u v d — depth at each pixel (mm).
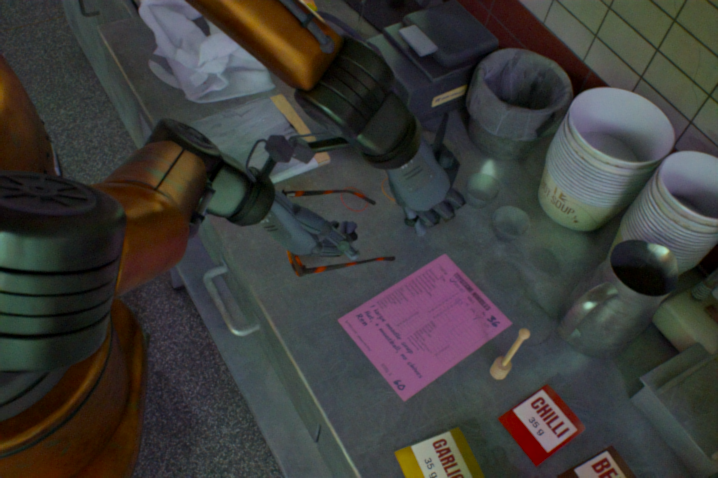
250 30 539
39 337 367
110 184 470
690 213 812
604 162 890
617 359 900
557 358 889
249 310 1003
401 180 701
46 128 2030
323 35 551
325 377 831
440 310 907
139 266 438
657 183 851
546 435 813
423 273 937
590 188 929
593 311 837
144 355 1411
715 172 880
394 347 866
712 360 854
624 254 847
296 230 747
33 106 826
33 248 346
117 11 1429
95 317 391
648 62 985
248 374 1479
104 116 2086
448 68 1039
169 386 1628
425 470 770
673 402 816
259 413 1433
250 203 707
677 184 911
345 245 770
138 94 1061
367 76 580
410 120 657
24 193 371
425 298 915
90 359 1124
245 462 1550
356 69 577
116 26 1142
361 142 632
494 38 1060
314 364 839
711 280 872
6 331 358
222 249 943
